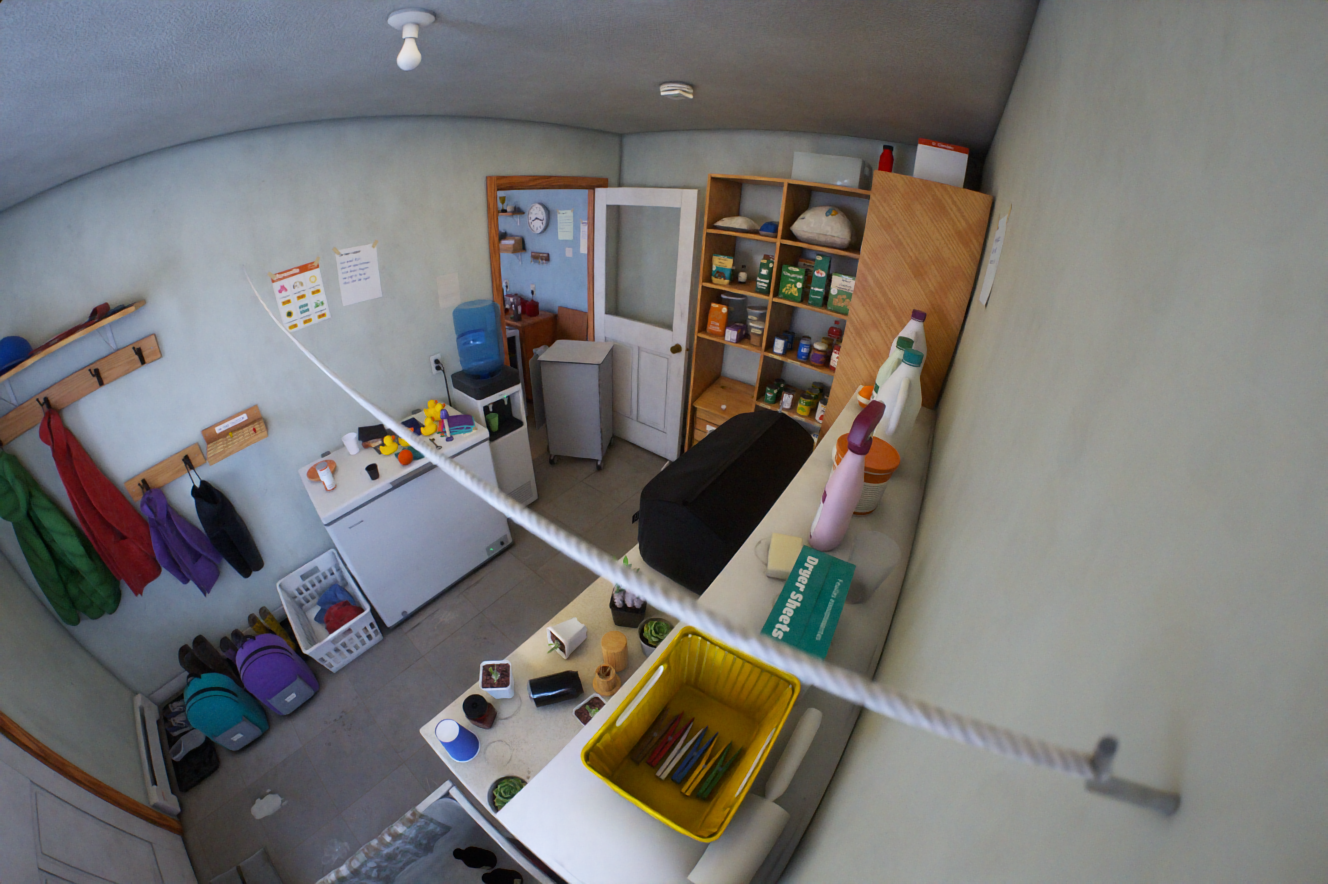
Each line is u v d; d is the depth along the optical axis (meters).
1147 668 0.065
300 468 1.637
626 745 0.350
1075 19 0.168
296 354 1.465
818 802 0.323
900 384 0.746
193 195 0.789
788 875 0.246
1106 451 0.138
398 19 0.515
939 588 0.365
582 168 2.447
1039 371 0.276
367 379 1.840
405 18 0.519
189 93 0.396
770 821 0.276
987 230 0.926
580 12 0.676
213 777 0.815
